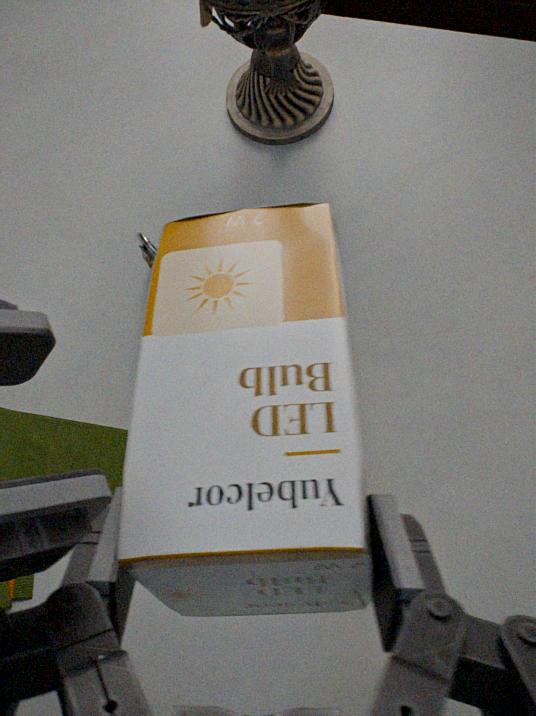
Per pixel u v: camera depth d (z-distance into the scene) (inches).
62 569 22.36
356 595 6.43
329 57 27.76
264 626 21.07
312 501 5.42
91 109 28.34
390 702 4.26
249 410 6.04
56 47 29.67
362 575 5.90
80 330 25.10
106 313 25.20
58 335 25.14
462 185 25.17
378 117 26.56
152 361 6.62
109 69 28.92
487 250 24.23
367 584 6.16
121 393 24.11
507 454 21.88
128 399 24.01
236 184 26.33
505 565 20.82
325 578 5.88
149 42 29.14
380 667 20.32
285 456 5.70
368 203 25.39
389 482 22.03
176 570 5.65
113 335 24.88
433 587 5.75
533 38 33.28
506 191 24.88
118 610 5.62
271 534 5.31
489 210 24.72
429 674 4.49
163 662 21.08
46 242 26.50
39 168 27.68
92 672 4.35
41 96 28.88
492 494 21.54
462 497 21.62
